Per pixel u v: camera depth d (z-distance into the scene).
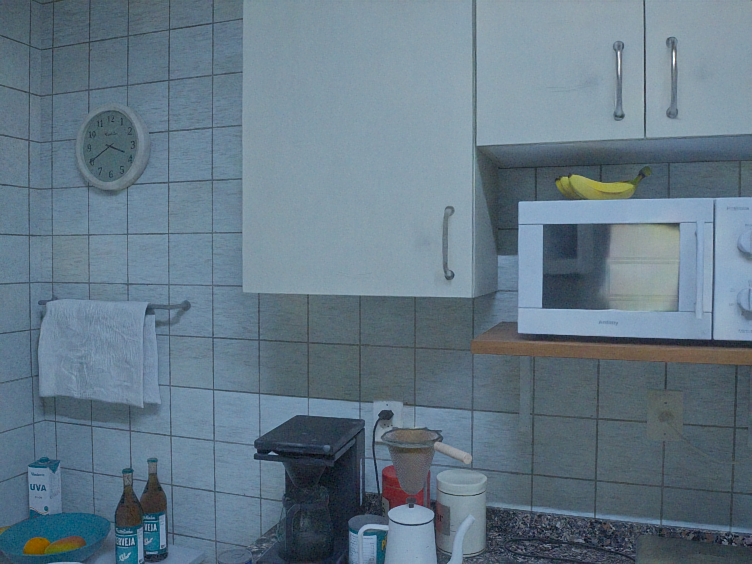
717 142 1.227
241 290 1.862
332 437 1.399
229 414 1.886
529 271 1.226
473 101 1.315
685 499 1.496
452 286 1.327
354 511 1.494
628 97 1.208
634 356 1.152
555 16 1.246
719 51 1.154
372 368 1.740
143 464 1.992
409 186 1.350
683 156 1.404
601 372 1.551
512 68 1.276
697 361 1.118
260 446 1.372
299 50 1.423
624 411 1.536
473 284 1.333
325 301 1.778
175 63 1.915
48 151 2.082
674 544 1.300
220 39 1.864
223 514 1.903
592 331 1.192
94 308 1.919
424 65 1.333
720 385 1.466
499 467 1.636
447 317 1.670
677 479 1.501
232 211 1.865
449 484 1.493
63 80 2.056
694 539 1.474
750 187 1.435
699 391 1.481
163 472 1.968
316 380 1.793
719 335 1.122
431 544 1.255
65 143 2.058
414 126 1.343
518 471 1.621
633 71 1.203
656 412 1.501
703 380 1.478
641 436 1.525
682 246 1.138
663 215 1.147
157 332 1.960
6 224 1.975
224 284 1.880
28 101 2.043
